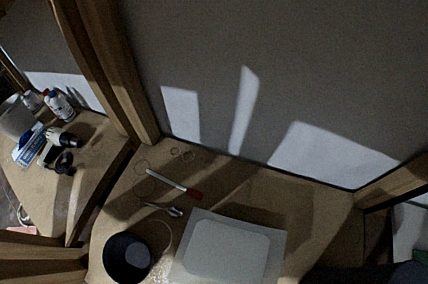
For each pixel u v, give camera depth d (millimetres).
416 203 326
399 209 303
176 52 281
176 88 364
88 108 655
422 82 118
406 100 155
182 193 426
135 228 360
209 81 317
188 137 532
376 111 206
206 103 373
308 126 313
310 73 222
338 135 294
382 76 158
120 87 312
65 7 165
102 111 618
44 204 355
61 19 181
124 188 424
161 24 236
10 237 150
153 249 333
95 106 605
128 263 300
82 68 295
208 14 203
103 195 553
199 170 469
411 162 208
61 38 311
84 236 445
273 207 404
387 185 272
